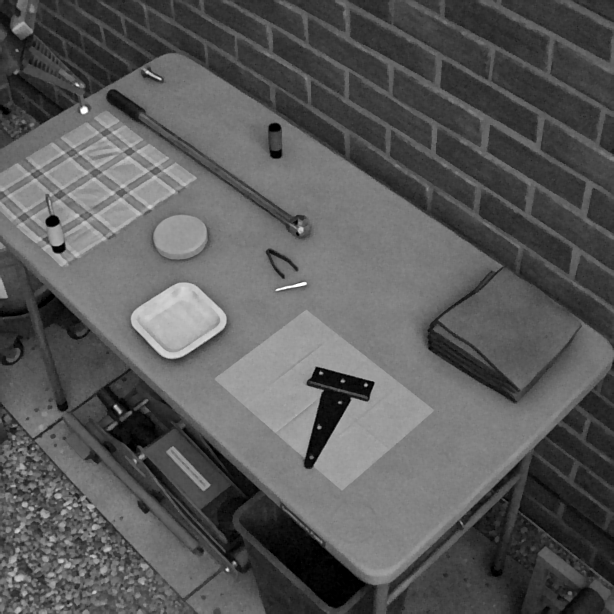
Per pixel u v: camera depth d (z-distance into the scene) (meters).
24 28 1.601
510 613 2.276
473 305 1.815
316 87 2.179
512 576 2.337
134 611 2.307
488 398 1.746
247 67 2.336
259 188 2.089
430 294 1.899
